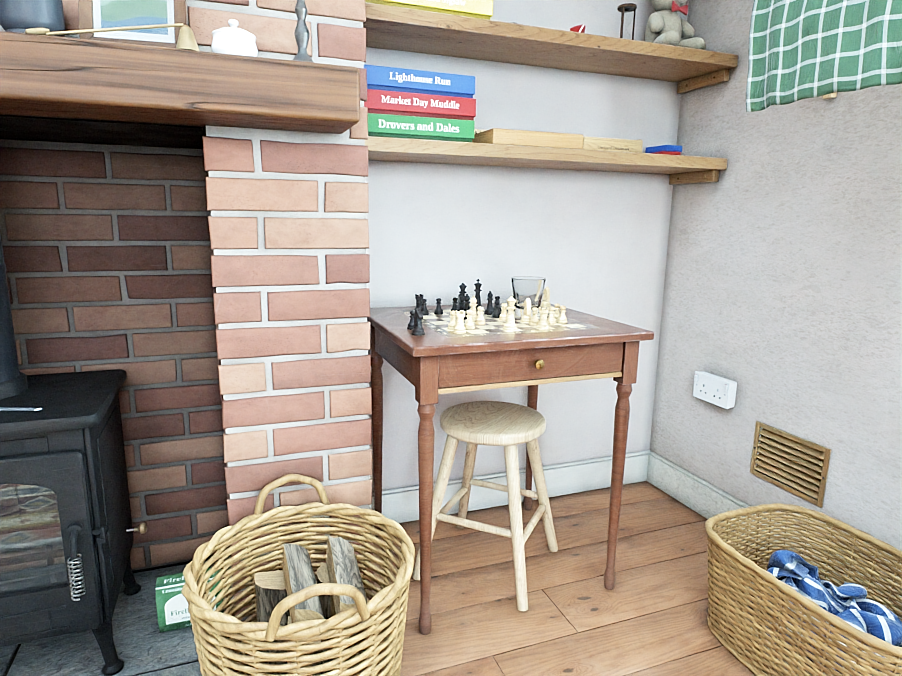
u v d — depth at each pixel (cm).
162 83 95.3
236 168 116.2
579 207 195.4
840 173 150.4
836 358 154.2
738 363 184.2
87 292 148.1
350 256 127.2
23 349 146.1
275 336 125.1
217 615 94.4
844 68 108.3
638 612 150.9
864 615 123.7
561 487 213.4
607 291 205.7
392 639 105.4
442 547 179.5
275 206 120.0
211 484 168.6
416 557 174.0
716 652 137.3
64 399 123.9
